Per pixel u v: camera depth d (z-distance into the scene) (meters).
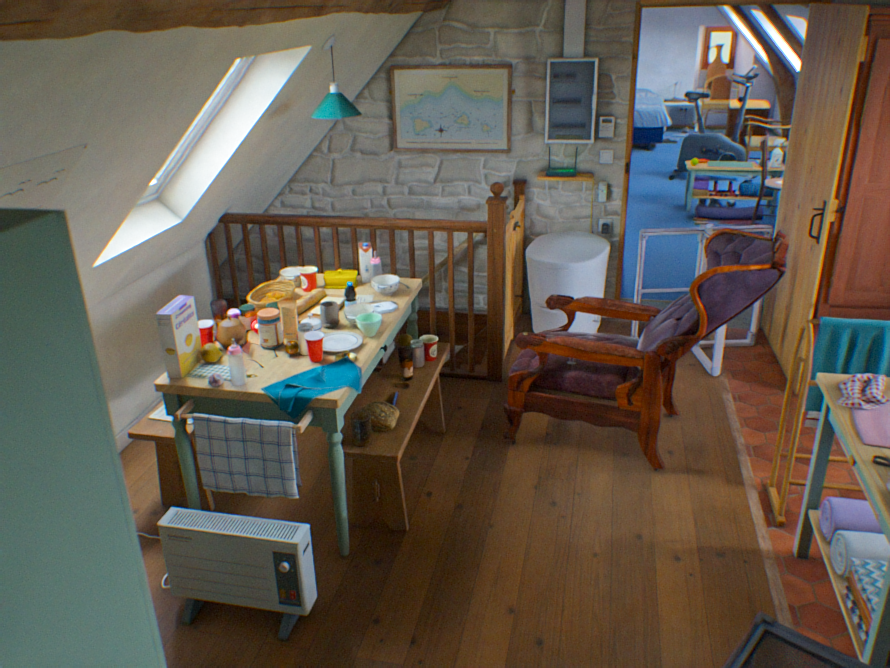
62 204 2.376
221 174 3.732
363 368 3.066
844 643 2.650
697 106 8.871
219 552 2.712
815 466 2.879
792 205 4.487
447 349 3.885
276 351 3.186
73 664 1.100
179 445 3.075
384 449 3.031
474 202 5.225
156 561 3.137
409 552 3.145
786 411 3.274
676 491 3.476
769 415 4.067
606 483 3.547
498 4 4.699
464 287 5.488
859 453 2.326
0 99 1.648
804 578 2.945
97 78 1.936
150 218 3.629
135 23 1.718
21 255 0.951
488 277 4.251
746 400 4.221
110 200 2.709
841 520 2.715
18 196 2.077
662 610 2.814
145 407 4.123
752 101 11.081
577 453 3.784
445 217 5.313
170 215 3.753
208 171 3.660
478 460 3.751
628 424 3.577
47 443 1.018
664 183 8.958
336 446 2.919
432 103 5.006
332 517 3.371
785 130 9.488
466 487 3.548
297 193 5.489
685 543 3.149
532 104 4.887
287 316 3.242
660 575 2.982
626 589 2.917
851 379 2.656
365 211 5.427
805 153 4.278
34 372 0.986
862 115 4.059
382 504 3.239
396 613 2.836
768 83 11.893
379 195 5.357
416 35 4.879
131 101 2.213
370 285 3.884
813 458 2.890
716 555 3.078
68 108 1.931
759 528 3.220
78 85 1.883
